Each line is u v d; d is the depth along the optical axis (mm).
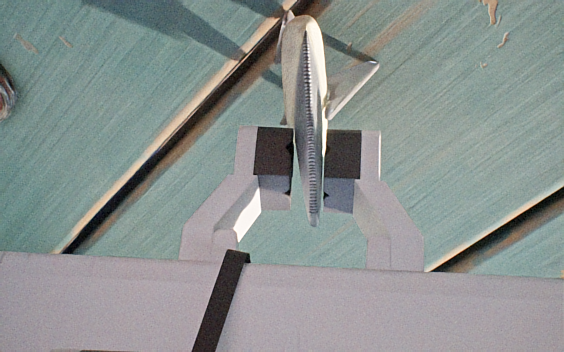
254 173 260
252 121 326
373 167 260
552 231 322
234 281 231
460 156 312
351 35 293
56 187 377
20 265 237
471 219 328
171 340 225
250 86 317
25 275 234
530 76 285
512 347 221
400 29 286
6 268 236
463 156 311
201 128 336
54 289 232
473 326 224
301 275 233
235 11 299
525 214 328
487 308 227
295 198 345
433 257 345
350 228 347
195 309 229
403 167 321
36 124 357
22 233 403
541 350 221
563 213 315
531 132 298
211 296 228
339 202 268
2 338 226
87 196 376
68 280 233
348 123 315
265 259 371
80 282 233
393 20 285
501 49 281
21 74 342
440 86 296
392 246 245
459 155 311
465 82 292
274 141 265
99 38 321
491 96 293
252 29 301
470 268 344
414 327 225
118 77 330
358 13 287
